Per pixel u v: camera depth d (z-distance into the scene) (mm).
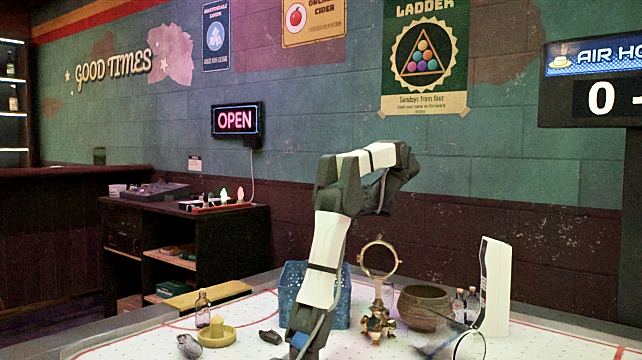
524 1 1748
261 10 2676
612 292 1607
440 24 1969
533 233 1766
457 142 1946
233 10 2835
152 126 3505
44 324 3158
